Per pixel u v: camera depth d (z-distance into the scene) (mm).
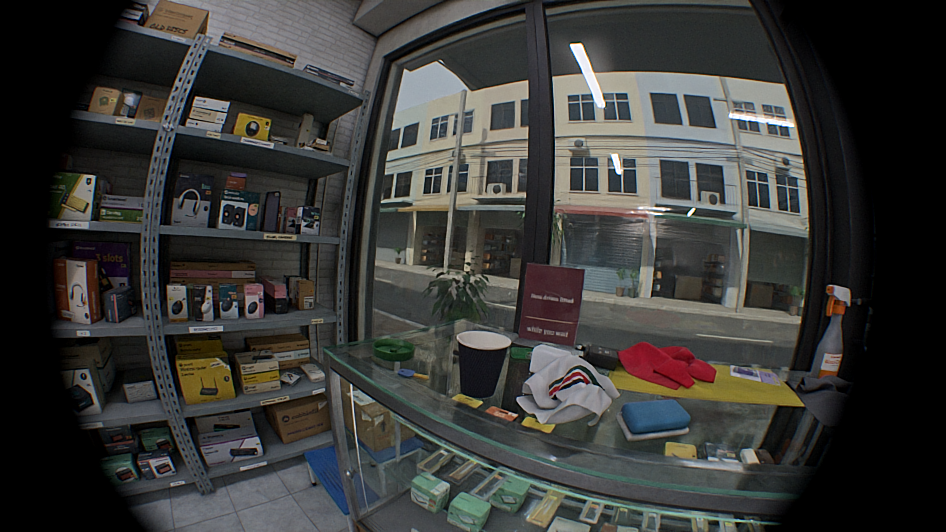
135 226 442
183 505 396
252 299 905
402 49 1442
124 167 521
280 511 642
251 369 890
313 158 1034
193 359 657
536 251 955
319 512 723
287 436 1015
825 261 306
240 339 1139
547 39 916
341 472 517
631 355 527
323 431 1208
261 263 1250
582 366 352
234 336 1108
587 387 313
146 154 599
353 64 1502
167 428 583
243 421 938
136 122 371
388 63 1530
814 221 338
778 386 247
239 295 1000
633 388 400
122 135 379
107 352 424
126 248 505
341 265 1240
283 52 783
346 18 1333
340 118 1522
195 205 734
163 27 336
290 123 1264
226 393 763
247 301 885
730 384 324
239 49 618
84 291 289
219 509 488
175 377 707
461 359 401
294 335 1351
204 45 482
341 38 1362
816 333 311
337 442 507
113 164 467
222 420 840
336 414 508
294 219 1192
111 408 320
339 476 808
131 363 568
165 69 483
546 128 929
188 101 717
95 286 338
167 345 754
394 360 503
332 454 935
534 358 496
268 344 1139
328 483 747
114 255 457
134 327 437
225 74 694
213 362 732
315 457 880
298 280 1190
